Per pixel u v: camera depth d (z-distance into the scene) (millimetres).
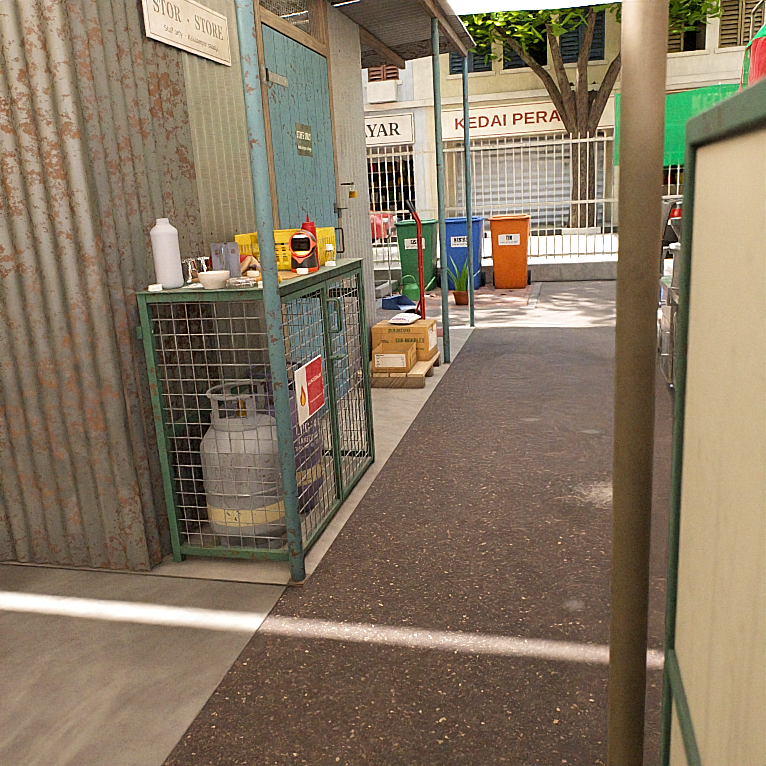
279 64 3504
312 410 2576
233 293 2240
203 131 2820
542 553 2458
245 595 2303
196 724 1738
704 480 639
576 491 2942
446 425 3889
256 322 3310
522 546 2515
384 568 2420
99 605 2295
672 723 825
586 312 7152
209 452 2419
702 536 647
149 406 2469
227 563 2511
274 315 2143
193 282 2531
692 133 663
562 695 1763
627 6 773
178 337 2645
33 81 2124
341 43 4567
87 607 2287
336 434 2834
